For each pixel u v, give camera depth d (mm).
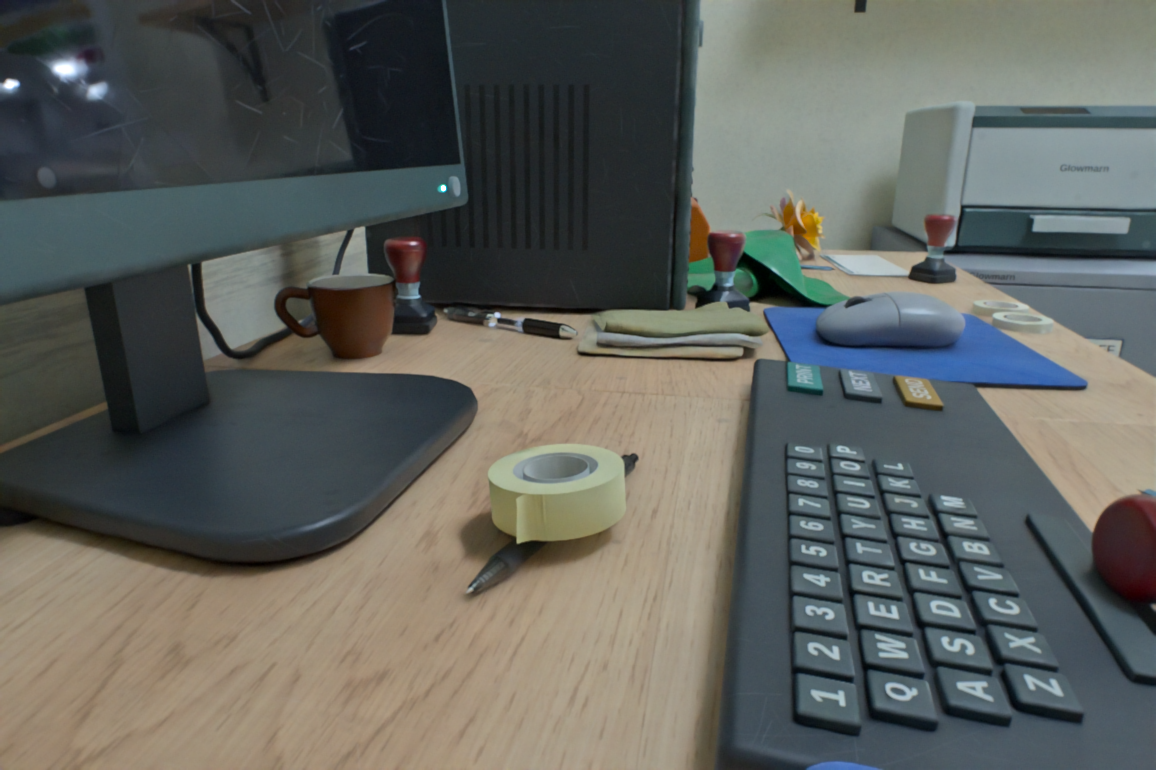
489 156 695
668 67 655
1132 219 1281
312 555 306
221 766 203
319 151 395
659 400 491
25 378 501
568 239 707
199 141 310
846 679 208
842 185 1800
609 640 256
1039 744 192
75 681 235
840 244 1838
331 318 558
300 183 379
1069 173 1280
